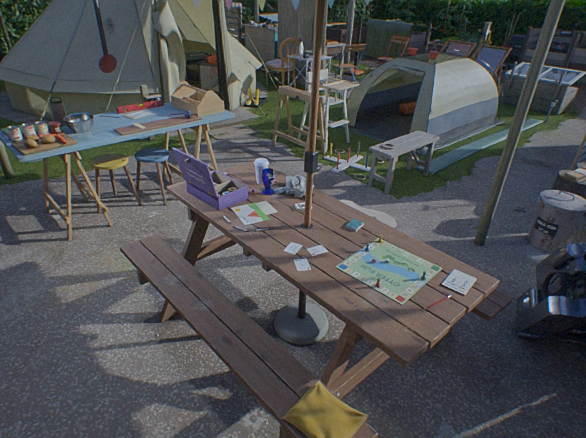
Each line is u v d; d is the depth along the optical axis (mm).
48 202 3689
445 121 5517
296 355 2435
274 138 5259
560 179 3673
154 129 3452
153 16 5187
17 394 2163
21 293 2812
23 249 3238
